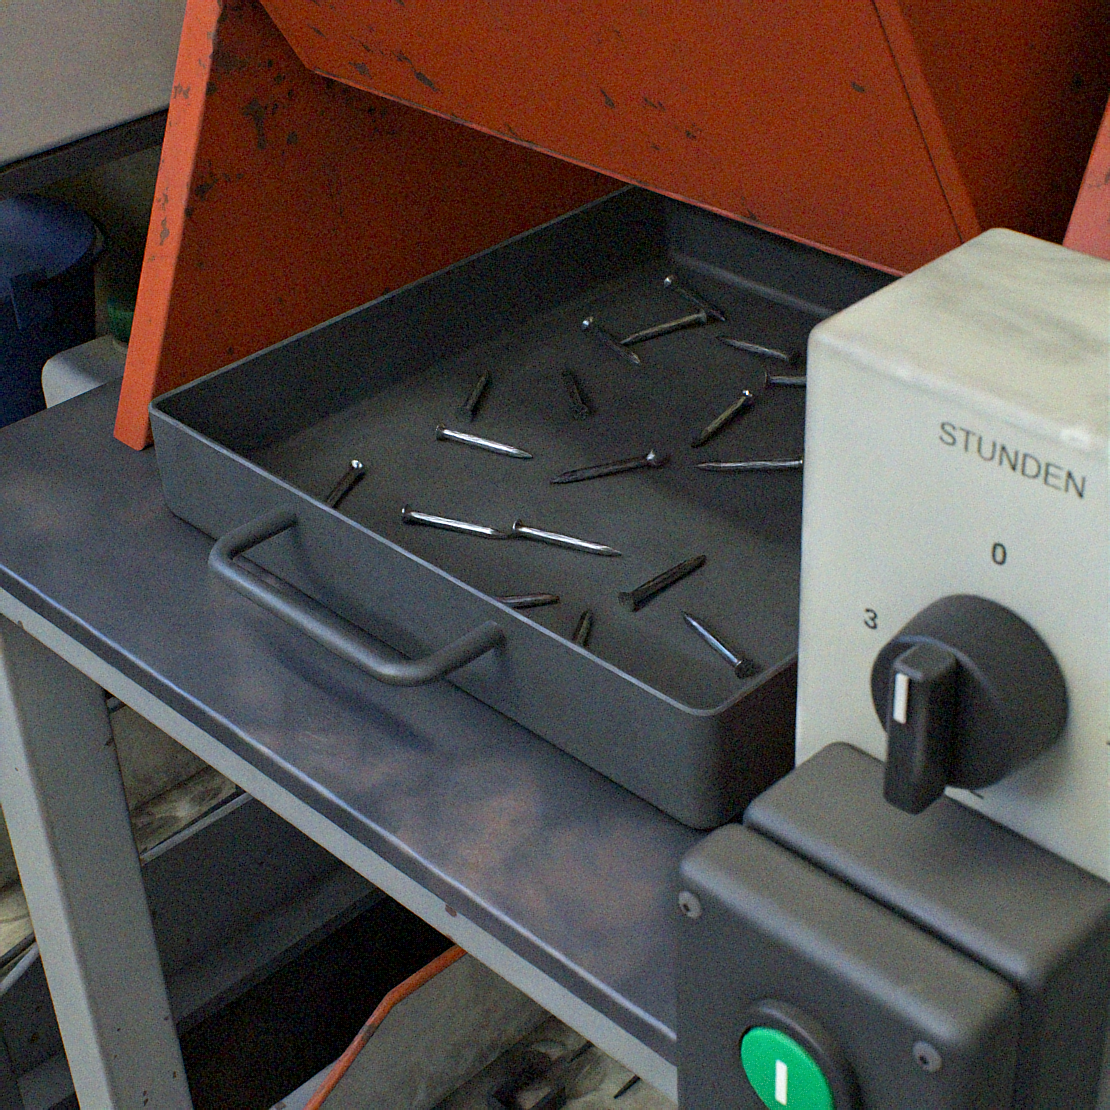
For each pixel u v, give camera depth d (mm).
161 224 744
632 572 674
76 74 836
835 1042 379
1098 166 487
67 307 1491
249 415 737
